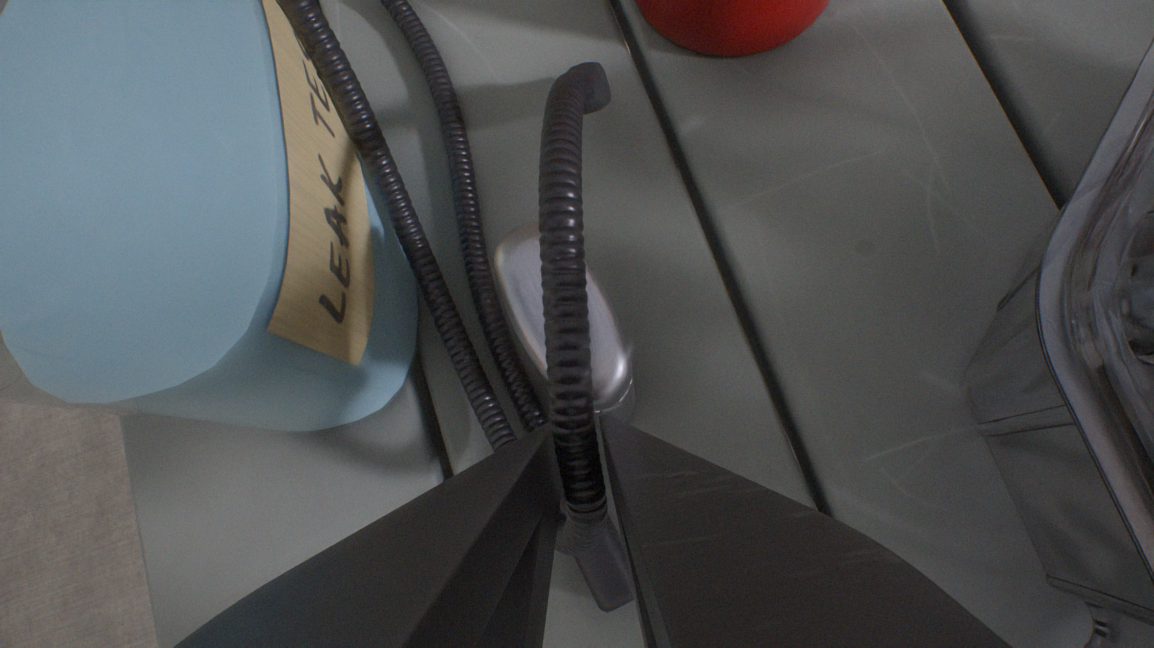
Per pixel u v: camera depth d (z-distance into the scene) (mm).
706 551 55
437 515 72
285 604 55
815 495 171
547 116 107
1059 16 180
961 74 179
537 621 86
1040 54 178
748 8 165
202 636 51
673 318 173
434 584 56
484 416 160
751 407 167
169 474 179
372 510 171
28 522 837
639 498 69
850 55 184
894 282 169
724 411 167
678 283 175
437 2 201
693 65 188
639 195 181
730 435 166
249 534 173
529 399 165
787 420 173
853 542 52
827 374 166
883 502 159
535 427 162
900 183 175
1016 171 172
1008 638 150
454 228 185
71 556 822
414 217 159
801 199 176
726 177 180
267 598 56
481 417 161
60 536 829
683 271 176
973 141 175
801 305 171
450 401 175
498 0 199
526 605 83
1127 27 177
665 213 180
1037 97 176
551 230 94
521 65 194
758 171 179
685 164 186
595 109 158
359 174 151
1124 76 174
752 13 167
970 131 176
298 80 128
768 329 170
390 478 172
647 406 169
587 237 180
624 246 179
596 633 159
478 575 64
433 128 192
